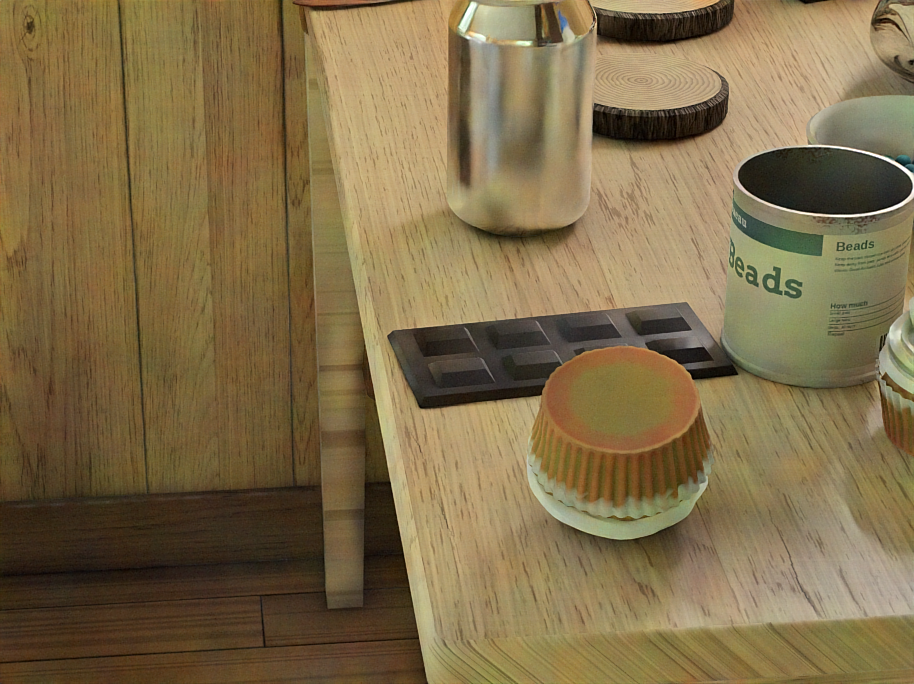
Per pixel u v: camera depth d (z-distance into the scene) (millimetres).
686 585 800
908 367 866
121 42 1951
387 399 919
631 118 1153
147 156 1992
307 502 2153
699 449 809
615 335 959
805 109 1201
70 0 1921
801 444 889
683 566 811
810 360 925
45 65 1944
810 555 818
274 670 2023
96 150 1984
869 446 888
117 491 2139
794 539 828
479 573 806
